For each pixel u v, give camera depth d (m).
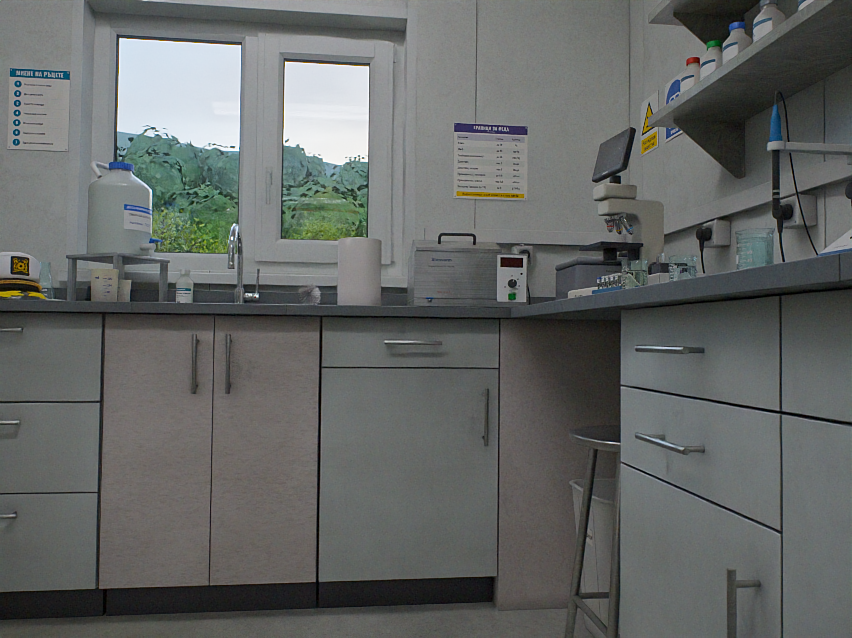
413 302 2.263
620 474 1.456
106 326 1.949
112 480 1.939
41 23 2.524
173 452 1.961
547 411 2.097
